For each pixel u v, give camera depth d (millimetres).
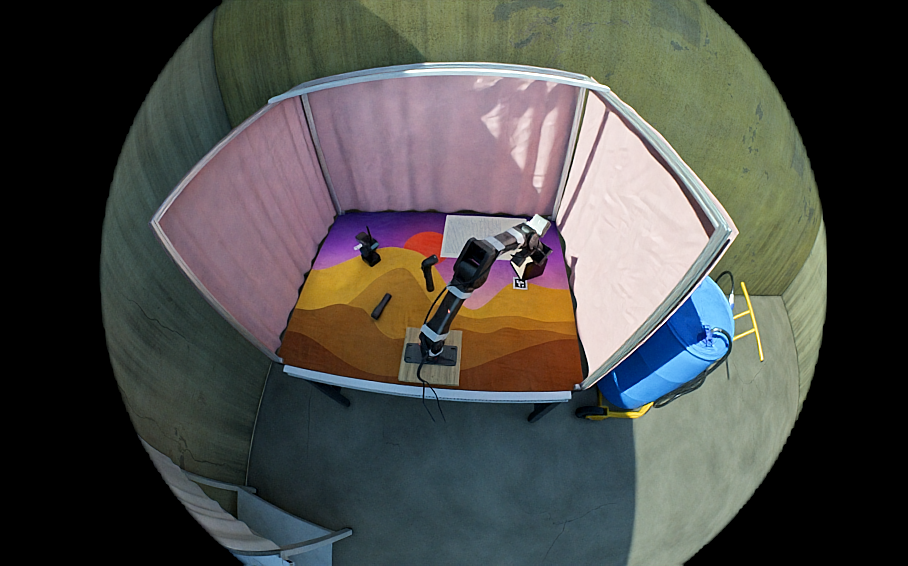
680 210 473
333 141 1207
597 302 901
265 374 1643
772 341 1640
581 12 709
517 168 1289
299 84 918
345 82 745
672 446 1312
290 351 1009
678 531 833
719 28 417
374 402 1618
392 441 1468
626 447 1375
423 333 894
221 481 885
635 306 680
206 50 607
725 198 1260
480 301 1171
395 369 987
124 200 428
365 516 1148
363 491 1253
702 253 374
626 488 1196
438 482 1320
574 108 1023
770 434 995
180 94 601
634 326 683
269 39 763
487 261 777
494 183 1361
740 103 740
